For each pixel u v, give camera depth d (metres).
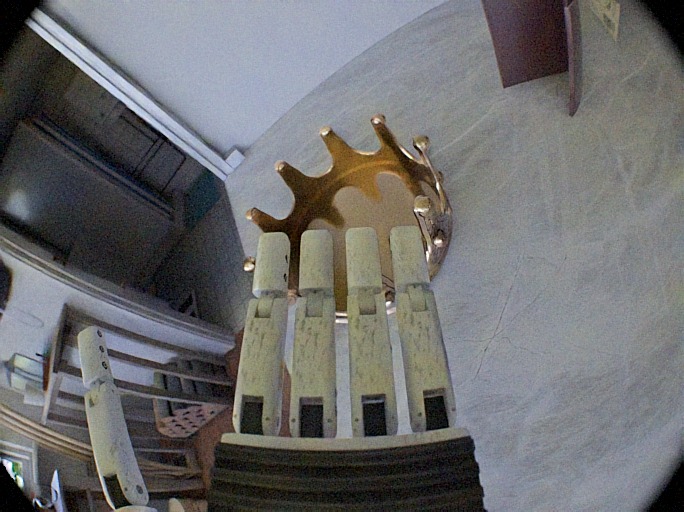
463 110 0.263
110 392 0.082
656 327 0.102
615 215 0.144
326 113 0.398
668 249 0.110
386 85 0.355
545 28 0.168
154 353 1.183
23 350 0.704
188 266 2.107
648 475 0.063
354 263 0.116
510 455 0.127
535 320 0.156
